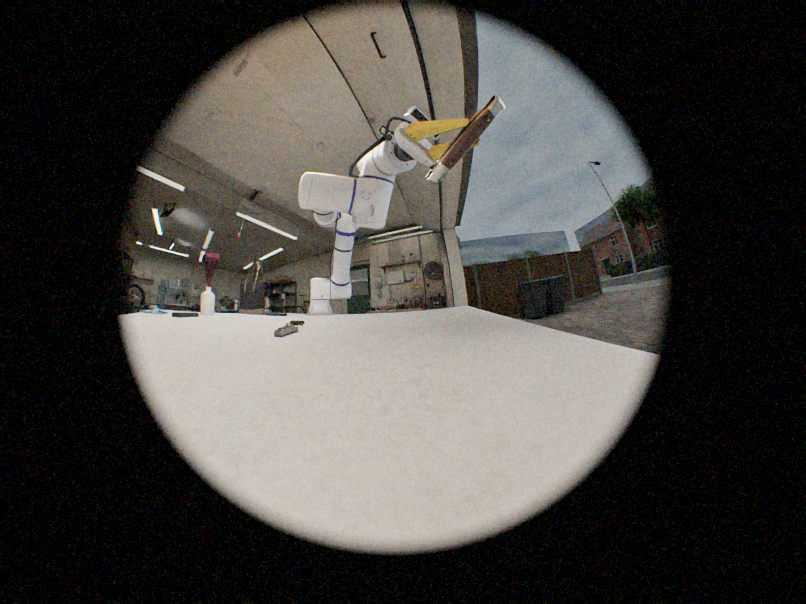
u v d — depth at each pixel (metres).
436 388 0.082
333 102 0.601
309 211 1.941
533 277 3.431
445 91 0.464
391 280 3.209
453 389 0.076
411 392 0.081
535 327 0.149
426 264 2.941
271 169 1.036
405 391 0.083
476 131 0.118
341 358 0.153
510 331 0.169
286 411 0.051
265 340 0.201
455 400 0.064
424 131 0.159
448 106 0.570
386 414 0.060
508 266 3.765
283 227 2.446
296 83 0.359
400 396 0.077
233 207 1.447
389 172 0.304
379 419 0.056
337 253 0.958
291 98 0.456
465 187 2.014
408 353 0.163
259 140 0.672
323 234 3.048
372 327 0.393
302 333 0.301
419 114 0.192
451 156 0.157
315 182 0.275
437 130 0.147
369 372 0.117
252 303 0.910
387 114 0.721
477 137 0.126
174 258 1.751
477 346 0.147
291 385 0.080
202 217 1.246
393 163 0.262
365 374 0.113
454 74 0.336
